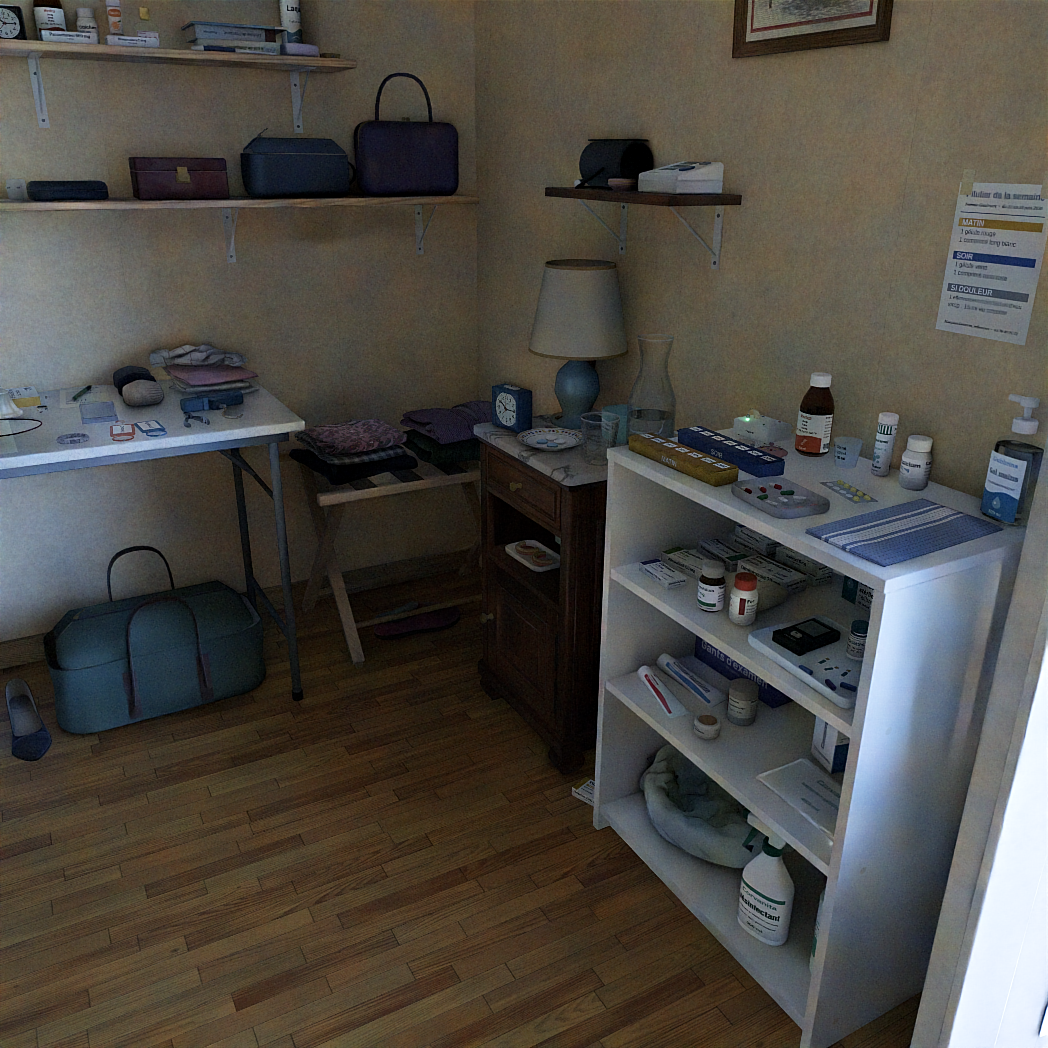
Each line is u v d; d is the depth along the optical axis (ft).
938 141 4.431
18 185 6.673
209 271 7.733
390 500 9.272
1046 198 4.026
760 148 5.439
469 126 8.416
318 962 5.103
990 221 4.269
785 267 5.430
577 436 6.388
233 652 7.406
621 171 6.528
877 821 4.166
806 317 5.356
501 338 8.718
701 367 6.253
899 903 4.520
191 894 5.559
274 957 5.131
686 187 5.536
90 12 6.547
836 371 5.230
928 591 3.770
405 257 8.524
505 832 6.098
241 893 5.571
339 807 6.313
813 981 4.438
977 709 4.275
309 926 5.340
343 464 7.519
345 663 8.093
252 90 7.445
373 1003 4.861
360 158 7.703
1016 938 2.241
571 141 7.135
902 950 4.700
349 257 8.270
